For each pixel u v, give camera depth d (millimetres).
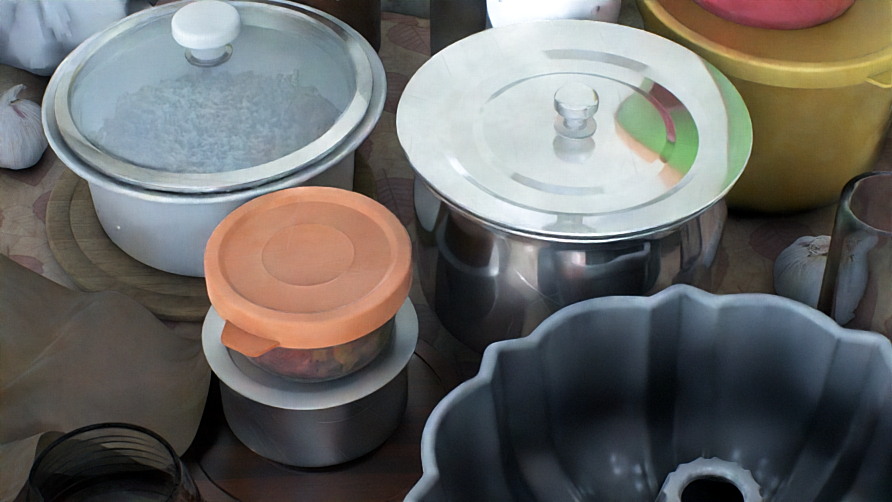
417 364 899
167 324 933
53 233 979
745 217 999
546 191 822
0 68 1121
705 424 835
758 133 933
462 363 909
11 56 1110
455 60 895
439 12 1033
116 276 950
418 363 899
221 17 915
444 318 881
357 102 930
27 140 1016
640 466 835
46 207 1010
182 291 941
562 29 916
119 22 1002
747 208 982
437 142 847
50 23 1073
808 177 954
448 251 843
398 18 1159
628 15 1178
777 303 800
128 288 943
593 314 803
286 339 777
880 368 777
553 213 807
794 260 915
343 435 828
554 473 822
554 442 821
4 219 1002
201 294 939
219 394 882
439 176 821
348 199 837
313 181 923
